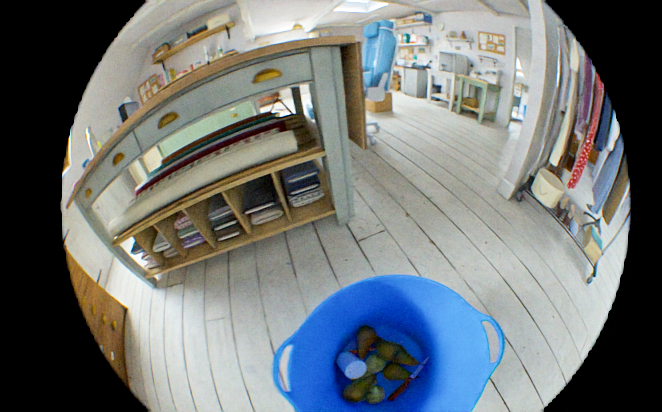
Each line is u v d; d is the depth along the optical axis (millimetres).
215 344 557
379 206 1151
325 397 305
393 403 353
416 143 1772
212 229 835
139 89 1085
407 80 3508
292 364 284
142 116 302
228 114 1823
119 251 479
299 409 198
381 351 471
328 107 624
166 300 682
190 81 336
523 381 239
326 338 447
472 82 2034
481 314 290
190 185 600
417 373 434
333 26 3710
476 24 1571
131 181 1498
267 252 962
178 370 379
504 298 595
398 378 429
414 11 2324
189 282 802
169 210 576
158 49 849
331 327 454
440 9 1864
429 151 1633
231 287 799
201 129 1757
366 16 3038
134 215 495
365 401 388
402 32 3280
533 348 339
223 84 424
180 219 732
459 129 2088
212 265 901
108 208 920
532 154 890
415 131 2020
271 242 1013
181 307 671
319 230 1053
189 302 704
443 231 955
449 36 2219
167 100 348
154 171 832
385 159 1564
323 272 856
